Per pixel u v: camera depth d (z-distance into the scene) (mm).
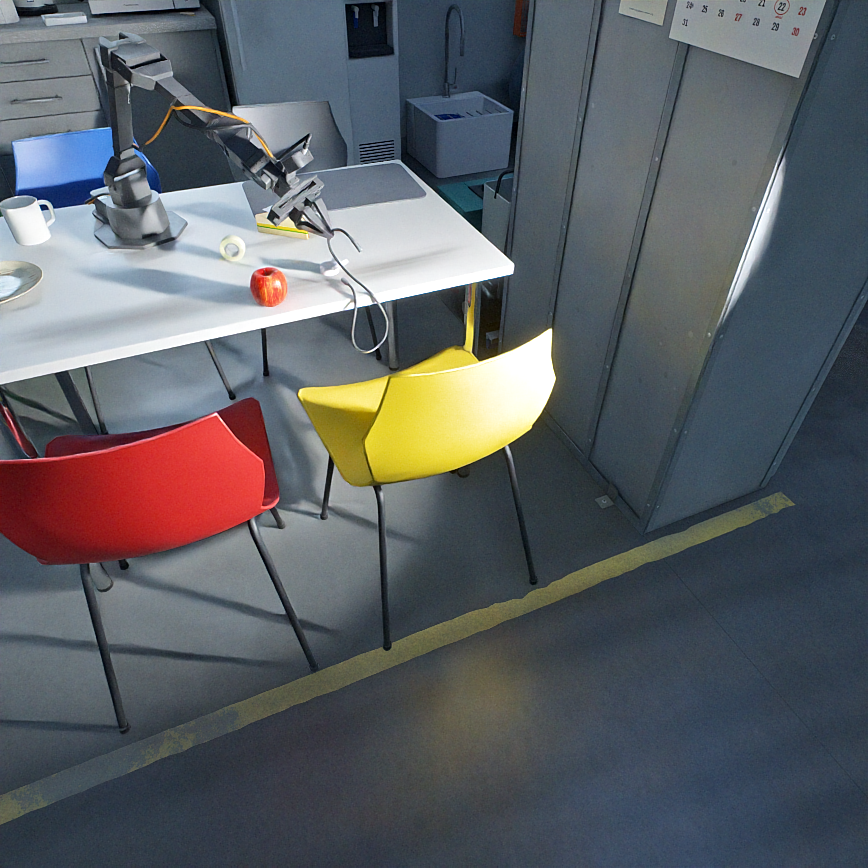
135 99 2905
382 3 3331
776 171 1142
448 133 3669
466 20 3797
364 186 1815
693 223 1348
